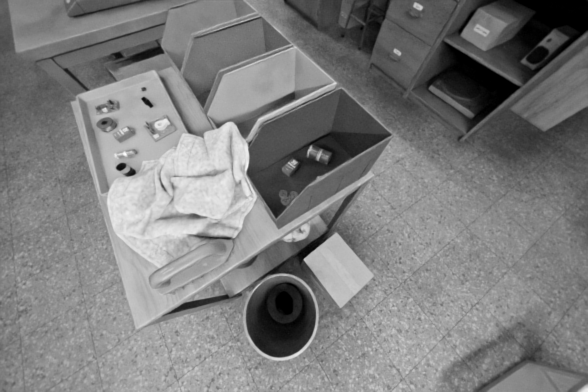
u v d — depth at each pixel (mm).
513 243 1186
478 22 1181
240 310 1027
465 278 1102
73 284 1070
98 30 571
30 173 1352
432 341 980
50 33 557
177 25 602
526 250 1170
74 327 990
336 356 952
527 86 1079
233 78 462
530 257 1153
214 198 435
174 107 574
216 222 446
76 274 1091
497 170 1399
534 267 1130
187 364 934
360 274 825
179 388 898
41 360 934
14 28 566
